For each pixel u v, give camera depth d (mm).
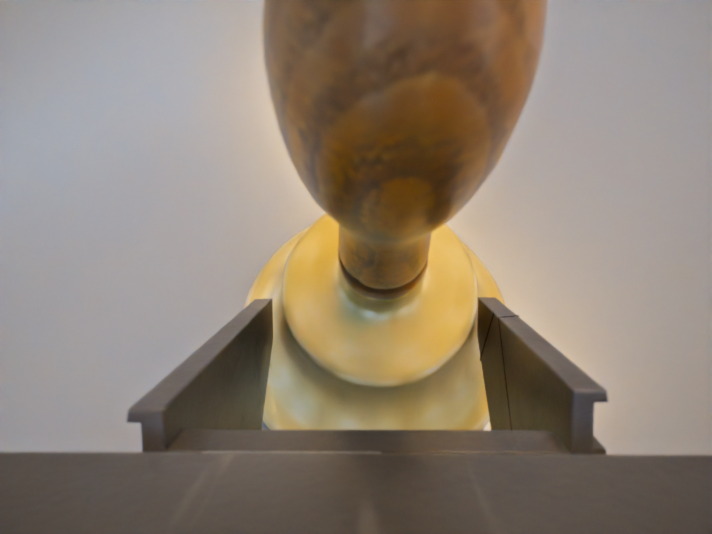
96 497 56
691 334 179
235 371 112
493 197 195
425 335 123
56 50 218
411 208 59
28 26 222
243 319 128
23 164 203
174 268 189
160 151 203
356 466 62
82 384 178
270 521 52
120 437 173
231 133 205
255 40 218
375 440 77
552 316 181
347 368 124
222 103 209
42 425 174
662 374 175
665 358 176
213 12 222
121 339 182
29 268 190
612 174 197
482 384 163
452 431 79
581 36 215
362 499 55
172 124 207
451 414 158
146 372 179
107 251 192
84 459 65
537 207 193
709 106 204
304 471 61
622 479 58
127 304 186
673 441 169
